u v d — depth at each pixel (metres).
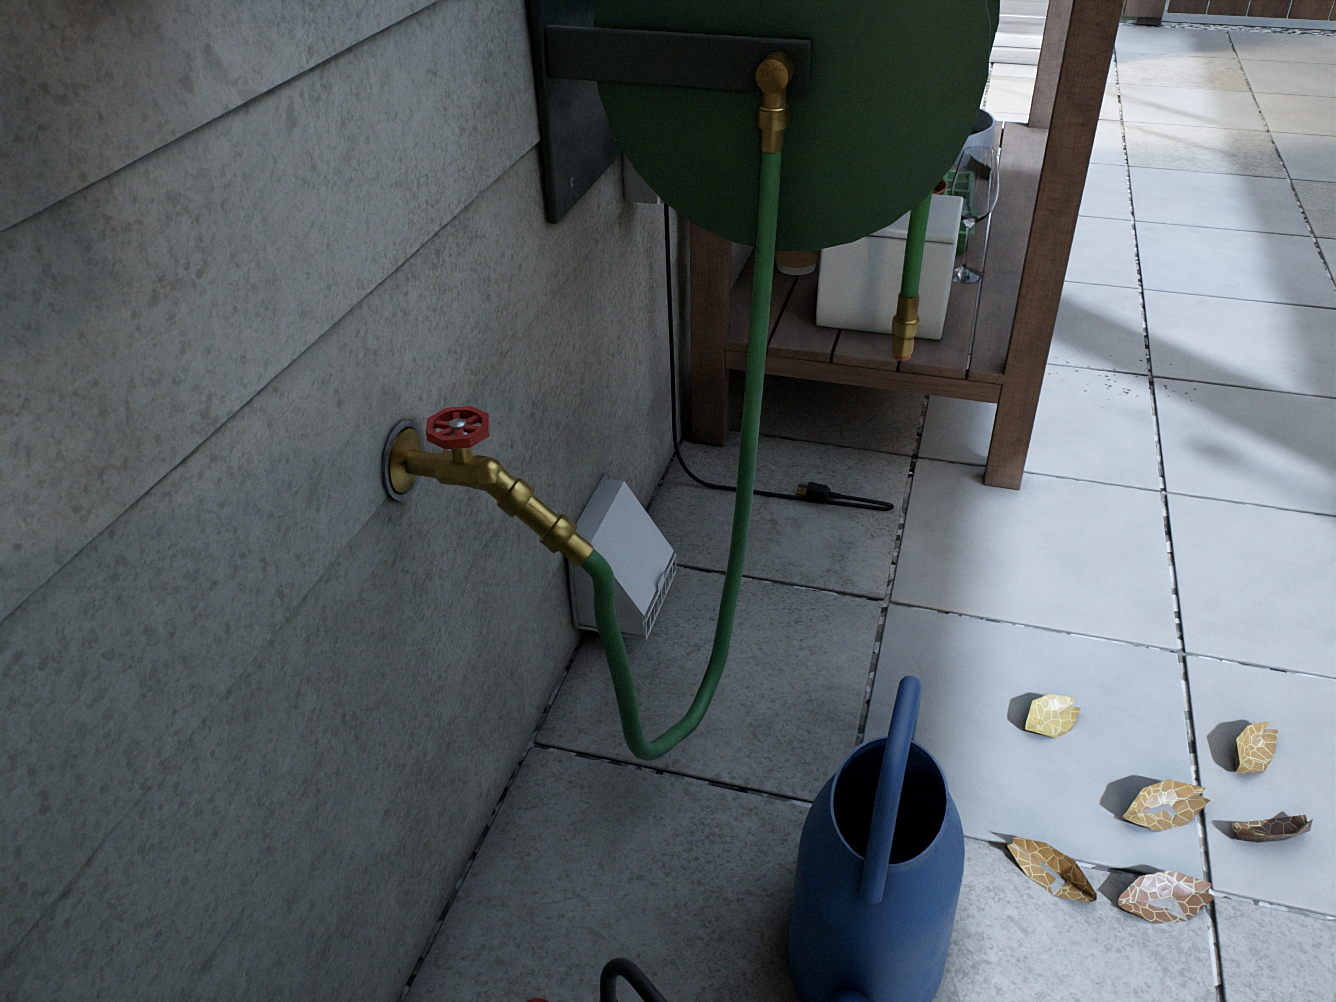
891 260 1.780
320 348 0.843
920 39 1.034
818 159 1.126
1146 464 1.920
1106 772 1.387
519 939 1.215
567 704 1.491
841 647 1.571
